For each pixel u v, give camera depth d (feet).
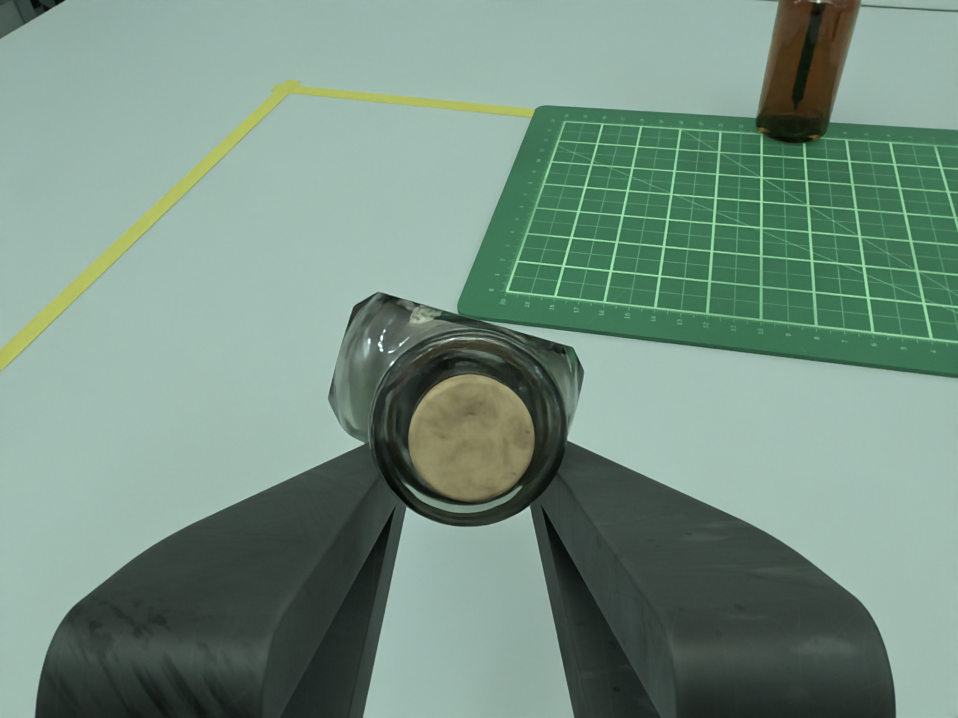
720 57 1.948
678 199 1.519
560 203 1.534
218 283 1.440
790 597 0.244
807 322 1.259
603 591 0.299
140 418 1.216
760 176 1.556
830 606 0.238
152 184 1.696
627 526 0.305
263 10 2.349
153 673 0.222
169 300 1.415
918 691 0.859
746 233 1.431
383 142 1.760
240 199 1.633
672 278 1.356
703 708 0.223
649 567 0.268
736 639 0.229
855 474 1.062
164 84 2.038
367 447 0.418
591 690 0.345
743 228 1.442
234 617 0.234
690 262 1.383
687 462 1.093
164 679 0.222
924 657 0.885
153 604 0.239
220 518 0.310
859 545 0.987
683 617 0.235
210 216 1.596
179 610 0.237
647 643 0.247
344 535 0.309
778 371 1.202
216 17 2.334
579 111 1.784
